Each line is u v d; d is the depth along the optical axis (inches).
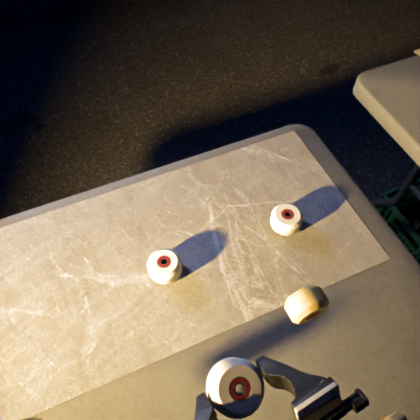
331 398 14.24
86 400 22.72
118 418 22.26
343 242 28.31
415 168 43.75
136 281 26.55
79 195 30.18
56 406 22.54
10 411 22.35
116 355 24.02
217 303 25.82
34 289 26.16
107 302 25.76
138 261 27.32
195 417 15.06
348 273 27.05
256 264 27.32
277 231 28.17
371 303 25.98
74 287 26.27
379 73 38.68
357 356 24.19
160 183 30.84
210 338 24.65
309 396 14.00
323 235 28.59
